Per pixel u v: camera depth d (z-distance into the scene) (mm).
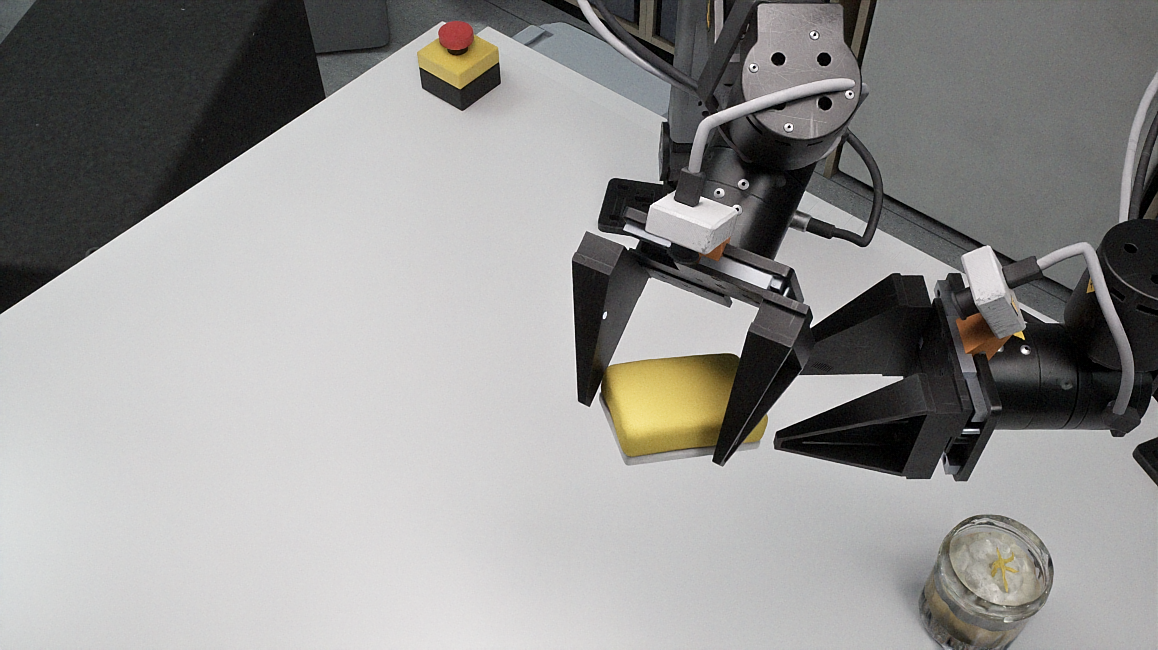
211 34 1615
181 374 1060
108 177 1423
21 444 1011
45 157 1448
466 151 1260
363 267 1147
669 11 2448
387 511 965
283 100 1760
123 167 1435
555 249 1162
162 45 1598
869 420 611
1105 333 588
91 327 1098
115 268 1148
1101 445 1005
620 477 986
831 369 684
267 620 901
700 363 680
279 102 1746
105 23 1633
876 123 2181
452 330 1094
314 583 922
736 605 908
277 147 1265
